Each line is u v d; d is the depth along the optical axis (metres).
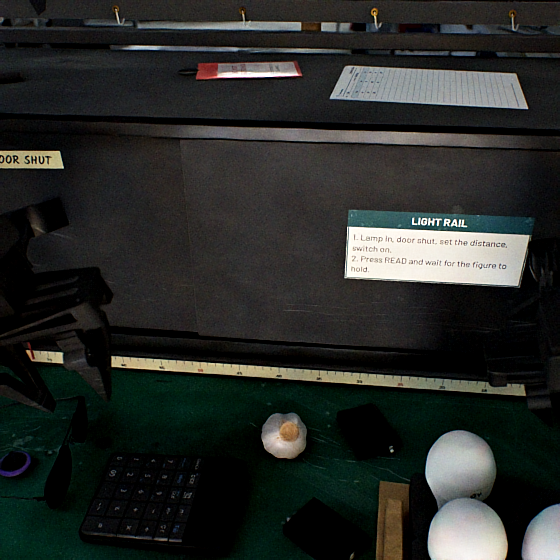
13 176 0.705
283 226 0.689
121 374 0.817
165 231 0.720
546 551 0.476
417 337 0.747
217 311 0.760
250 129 0.630
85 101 0.705
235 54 0.891
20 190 0.714
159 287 0.763
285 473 0.679
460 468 0.543
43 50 0.921
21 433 0.731
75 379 0.810
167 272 0.750
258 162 0.653
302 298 0.736
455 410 0.757
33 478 0.676
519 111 0.664
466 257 0.683
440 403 0.768
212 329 0.775
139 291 0.769
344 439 0.719
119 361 0.814
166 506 0.622
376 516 0.632
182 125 0.636
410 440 0.717
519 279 0.690
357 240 0.687
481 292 0.704
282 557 0.595
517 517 0.594
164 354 0.807
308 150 0.640
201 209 0.689
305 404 0.768
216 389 0.792
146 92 0.734
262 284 0.732
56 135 0.673
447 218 0.661
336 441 0.717
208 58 0.872
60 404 0.771
